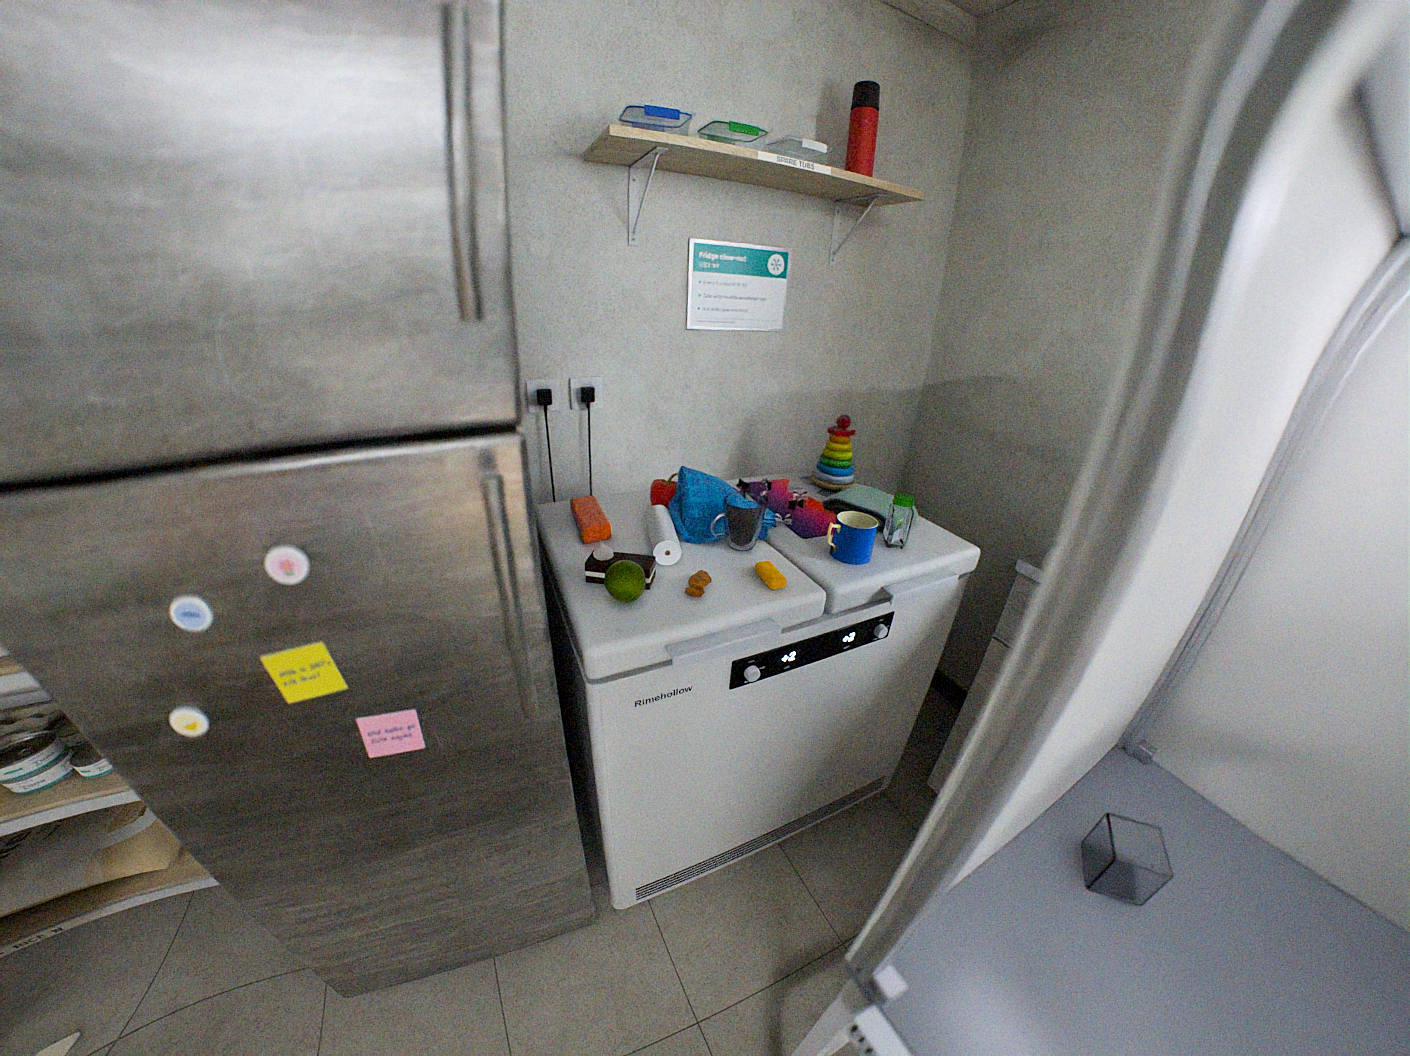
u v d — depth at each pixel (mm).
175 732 474
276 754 544
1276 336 310
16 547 343
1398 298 389
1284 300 287
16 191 270
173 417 369
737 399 1432
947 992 431
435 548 533
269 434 414
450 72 316
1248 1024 382
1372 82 195
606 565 845
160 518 393
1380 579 435
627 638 733
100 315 313
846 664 1010
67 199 280
